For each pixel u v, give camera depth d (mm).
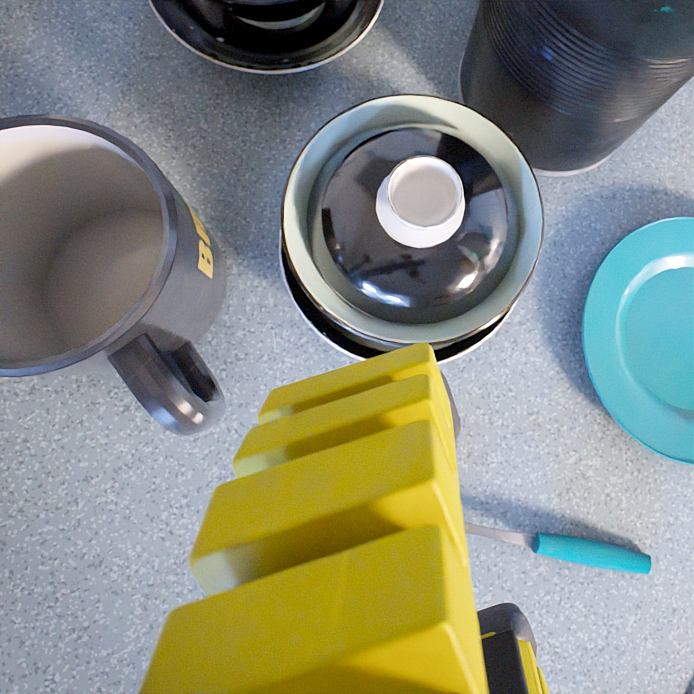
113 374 271
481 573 280
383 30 337
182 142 301
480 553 282
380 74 330
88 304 269
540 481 295
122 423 267
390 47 335
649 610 290
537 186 254
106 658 246
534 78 252
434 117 260
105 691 243
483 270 236
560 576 286
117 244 277
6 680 238
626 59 218
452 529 58
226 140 305
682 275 331
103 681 244
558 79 243
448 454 72
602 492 299
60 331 265
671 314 324
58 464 259
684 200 347
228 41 306
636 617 288
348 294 232
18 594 245
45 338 250
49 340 252
